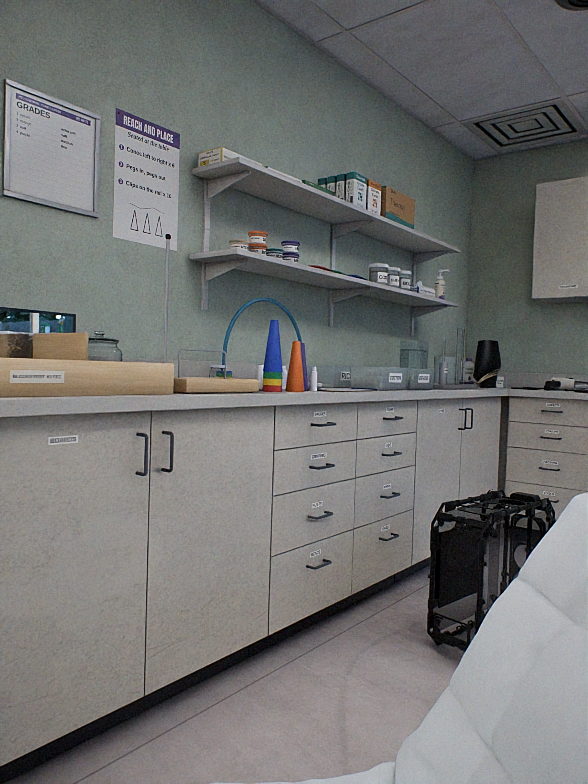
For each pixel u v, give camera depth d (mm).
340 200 2663
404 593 2738
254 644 2106
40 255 1882
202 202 2389
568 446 3428
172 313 2296
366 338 3367
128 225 2125
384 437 2568
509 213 4227
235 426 1863
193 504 1743
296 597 2139
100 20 2008
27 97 1823
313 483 2189
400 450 2681
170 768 1501
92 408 1435
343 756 1569
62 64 1911
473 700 783
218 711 1755
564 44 2827
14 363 1332
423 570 3065
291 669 2014
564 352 4009
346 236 3173
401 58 3003
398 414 2653
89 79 1986
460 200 4241
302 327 2917
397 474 2669
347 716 1751
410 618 2462
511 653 765
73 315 1730
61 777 1456
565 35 2752
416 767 794
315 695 1858
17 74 1803
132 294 2152
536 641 747
